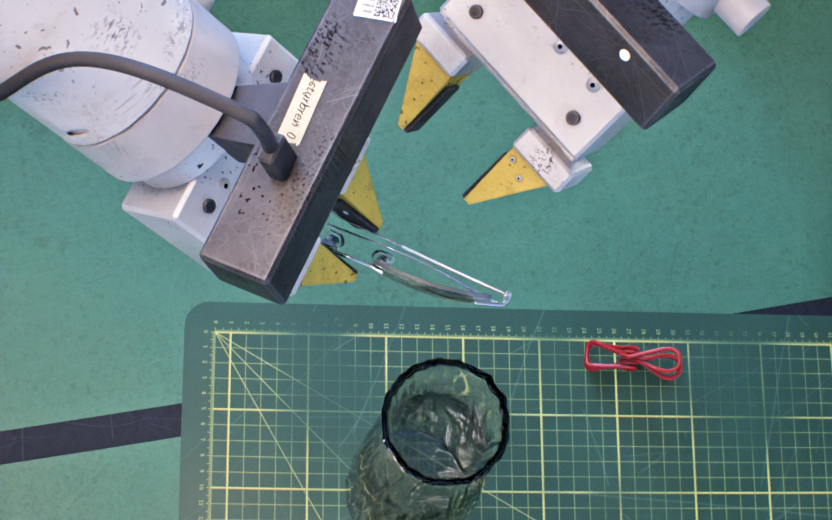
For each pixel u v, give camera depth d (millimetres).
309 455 1064
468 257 1120
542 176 714
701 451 1092
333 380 1081
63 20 600
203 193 679
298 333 1088
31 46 601
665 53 614
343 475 1062
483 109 1155
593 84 695
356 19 638
